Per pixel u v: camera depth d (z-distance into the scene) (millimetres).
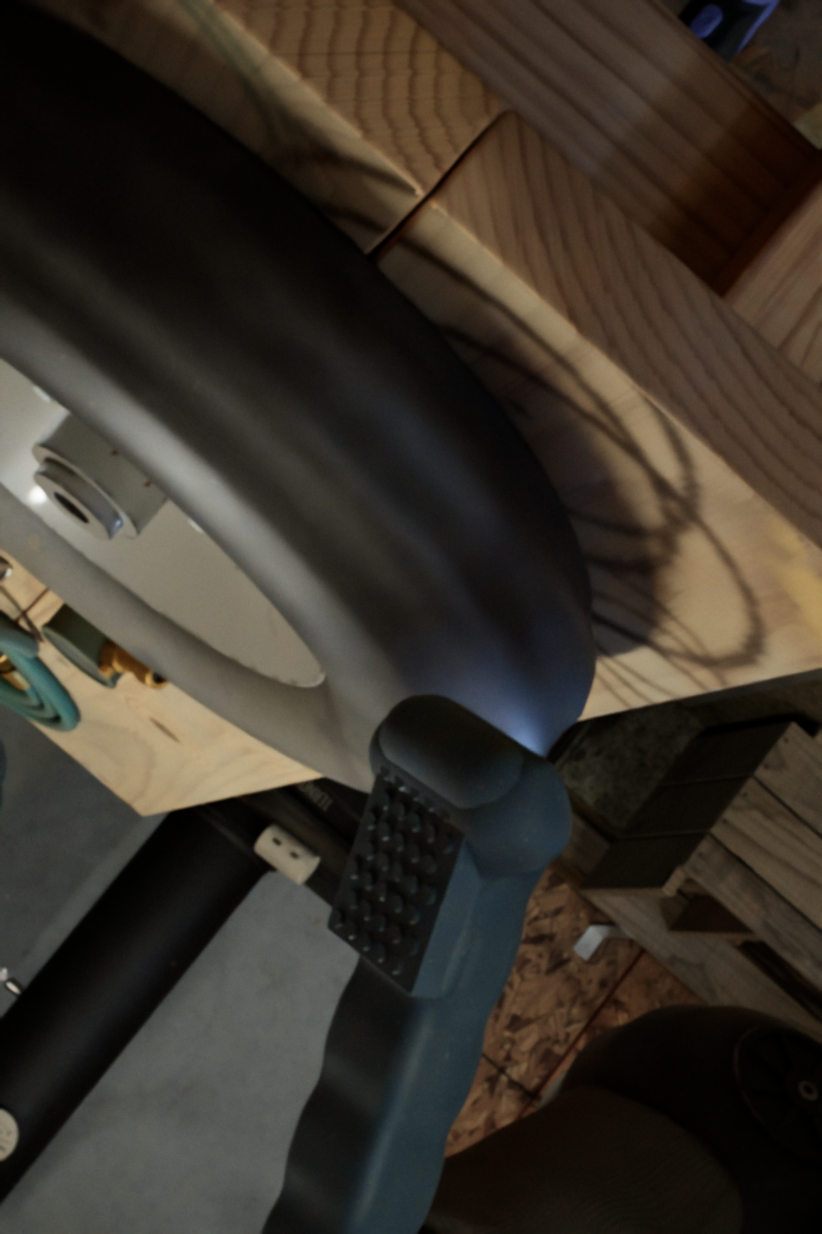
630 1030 692
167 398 752
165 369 749
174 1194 4005
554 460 830
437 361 782
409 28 732
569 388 771
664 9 826
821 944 3756
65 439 896
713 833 3735
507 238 732
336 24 727
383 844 412
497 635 803
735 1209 644
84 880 4021
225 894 3460
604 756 4153
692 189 822
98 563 1014
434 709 410
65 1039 3376
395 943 406
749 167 827
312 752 961
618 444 781
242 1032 4056
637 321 739
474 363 807
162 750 1843
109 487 892
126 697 1762
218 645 990
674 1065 671
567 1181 623
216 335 743
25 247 751
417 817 405
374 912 411
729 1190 645
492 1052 4180
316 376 751
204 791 1866
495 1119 4170
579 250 737
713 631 860
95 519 900
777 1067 673
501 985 414
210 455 757
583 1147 638
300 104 734
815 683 3691
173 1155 4010
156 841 3473
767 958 3989
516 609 807
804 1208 655
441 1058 411
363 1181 413
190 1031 4036
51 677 1887
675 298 743
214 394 749
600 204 740
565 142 813
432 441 768
